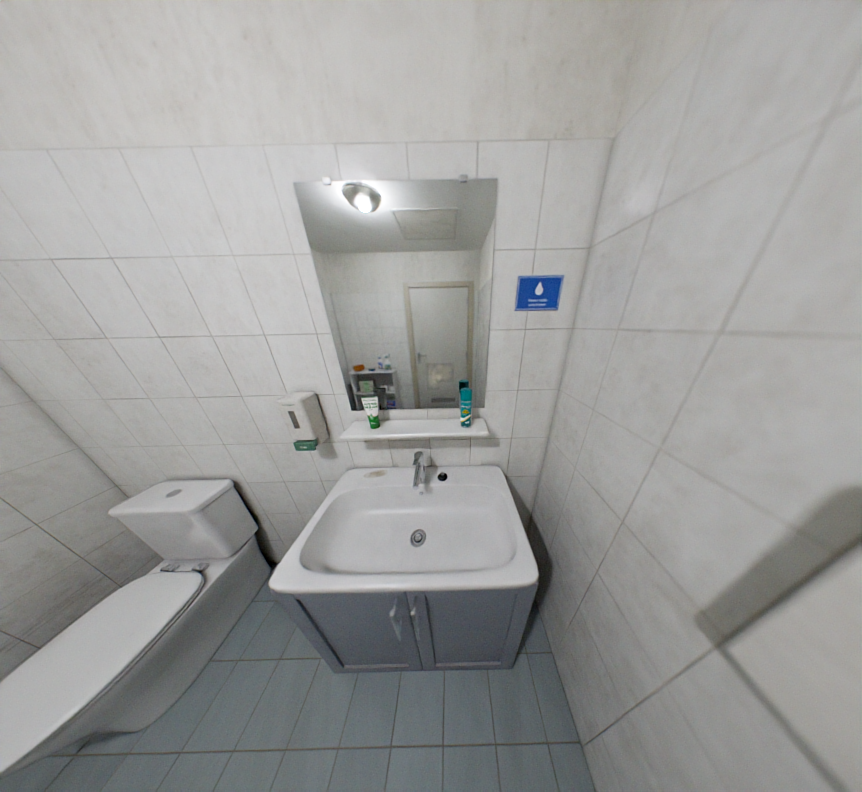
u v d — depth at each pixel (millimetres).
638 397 446
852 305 207
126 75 447
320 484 967
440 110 474
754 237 272
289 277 611
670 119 371
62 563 819
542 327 679
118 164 505
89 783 642
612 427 520
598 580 583
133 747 697
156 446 864
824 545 226
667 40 373
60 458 820
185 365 719
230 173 515
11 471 728
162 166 508
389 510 834
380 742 696
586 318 609
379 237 568
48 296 625
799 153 236
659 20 386
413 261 592
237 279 611
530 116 480
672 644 387
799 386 240
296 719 740
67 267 594
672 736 391
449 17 420
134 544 1004
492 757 668
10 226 553
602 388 551
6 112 468
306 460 905
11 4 408
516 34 430
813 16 226
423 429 738
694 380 343
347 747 690
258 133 486
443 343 692
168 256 586
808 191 231
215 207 542
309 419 724
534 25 426
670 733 394
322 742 698
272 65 444
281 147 496
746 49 276
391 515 819
